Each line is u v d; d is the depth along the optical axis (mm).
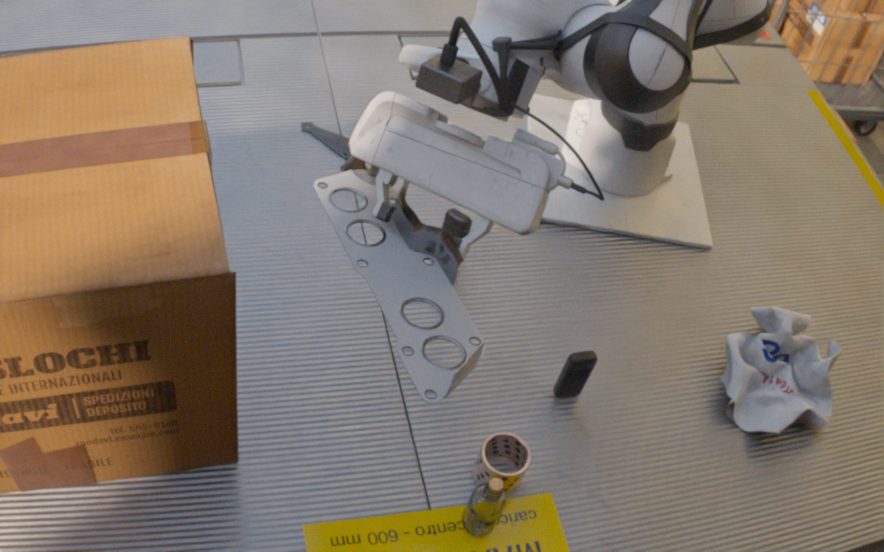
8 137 862
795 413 1180
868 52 3017
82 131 883
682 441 1184
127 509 1001
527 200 877
